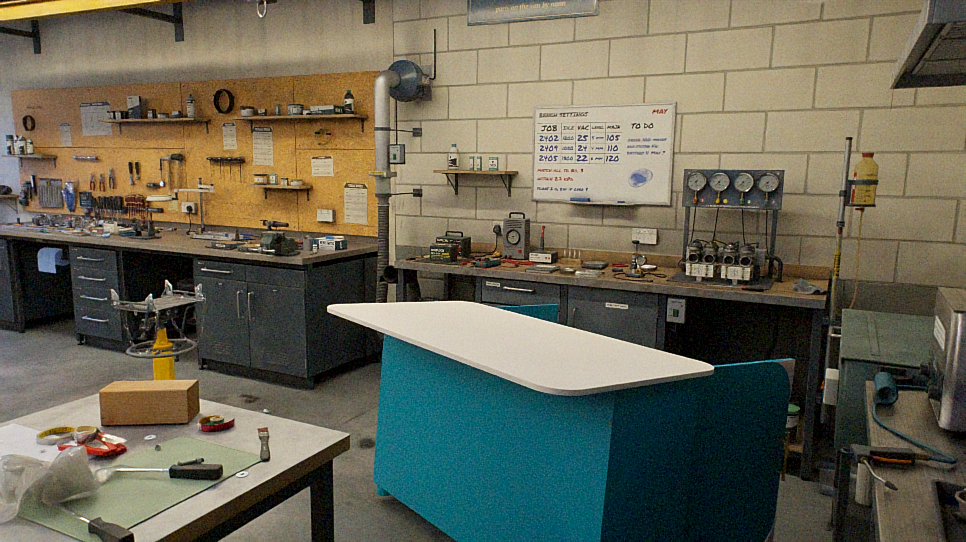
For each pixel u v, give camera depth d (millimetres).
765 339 3938
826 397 2234
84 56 6383
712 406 2424
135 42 6045
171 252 4974
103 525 1199
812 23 3624
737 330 4003
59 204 6752
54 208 6852
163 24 5856
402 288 4304
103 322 5415
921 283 3554
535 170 4441
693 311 4105
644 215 4164
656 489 2223
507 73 4456
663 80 4008
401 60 4582
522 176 4504
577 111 4258
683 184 3833
